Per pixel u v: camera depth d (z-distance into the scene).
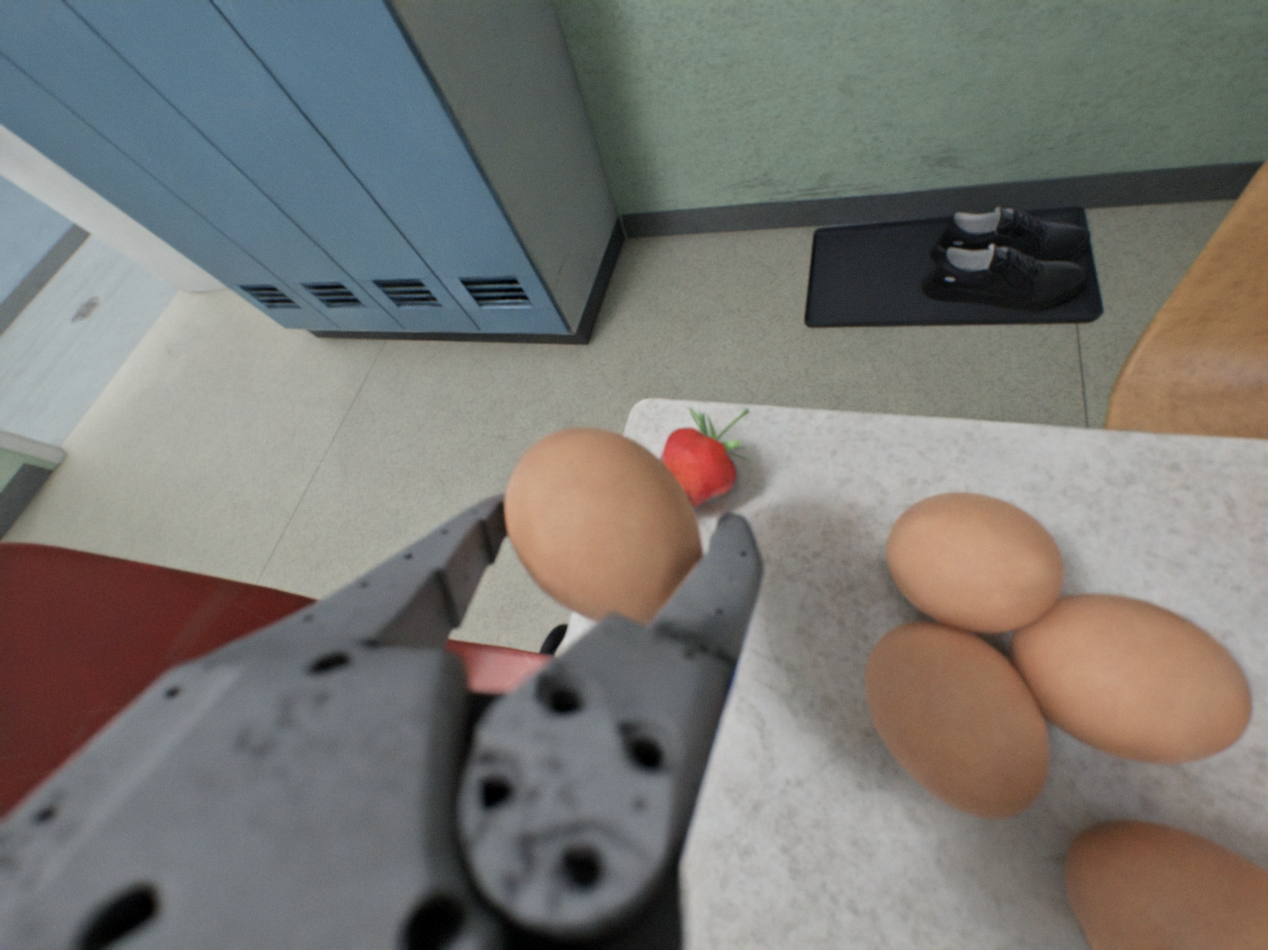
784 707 0.158
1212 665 0.098
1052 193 0.995
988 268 0.913
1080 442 0.166
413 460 1.271
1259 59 0.744
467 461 1.215
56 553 0.258
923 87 0.885
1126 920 0.093
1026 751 0.108
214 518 1.408
